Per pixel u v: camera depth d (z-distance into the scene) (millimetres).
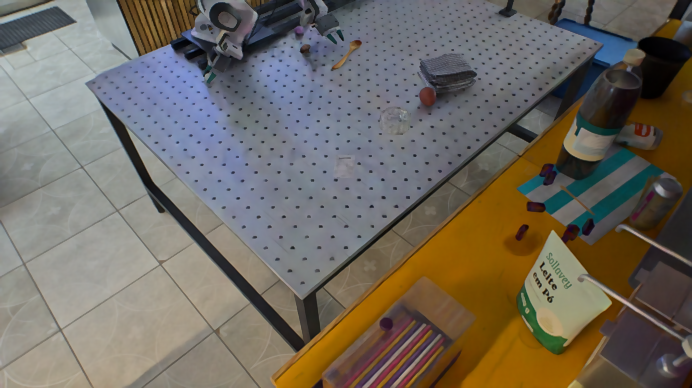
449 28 1932
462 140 1432
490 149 2539
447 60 1630
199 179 1330
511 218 1052
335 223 1208
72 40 3466
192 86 1664
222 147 1426
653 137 1157
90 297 1933
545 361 822
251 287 1704
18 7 3826
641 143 1172
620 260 968
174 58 1799
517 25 1941
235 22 1522
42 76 3124
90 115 2812
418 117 1516
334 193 1283
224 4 1476
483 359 826
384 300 911
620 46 2675
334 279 1975
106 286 1969
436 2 2105
